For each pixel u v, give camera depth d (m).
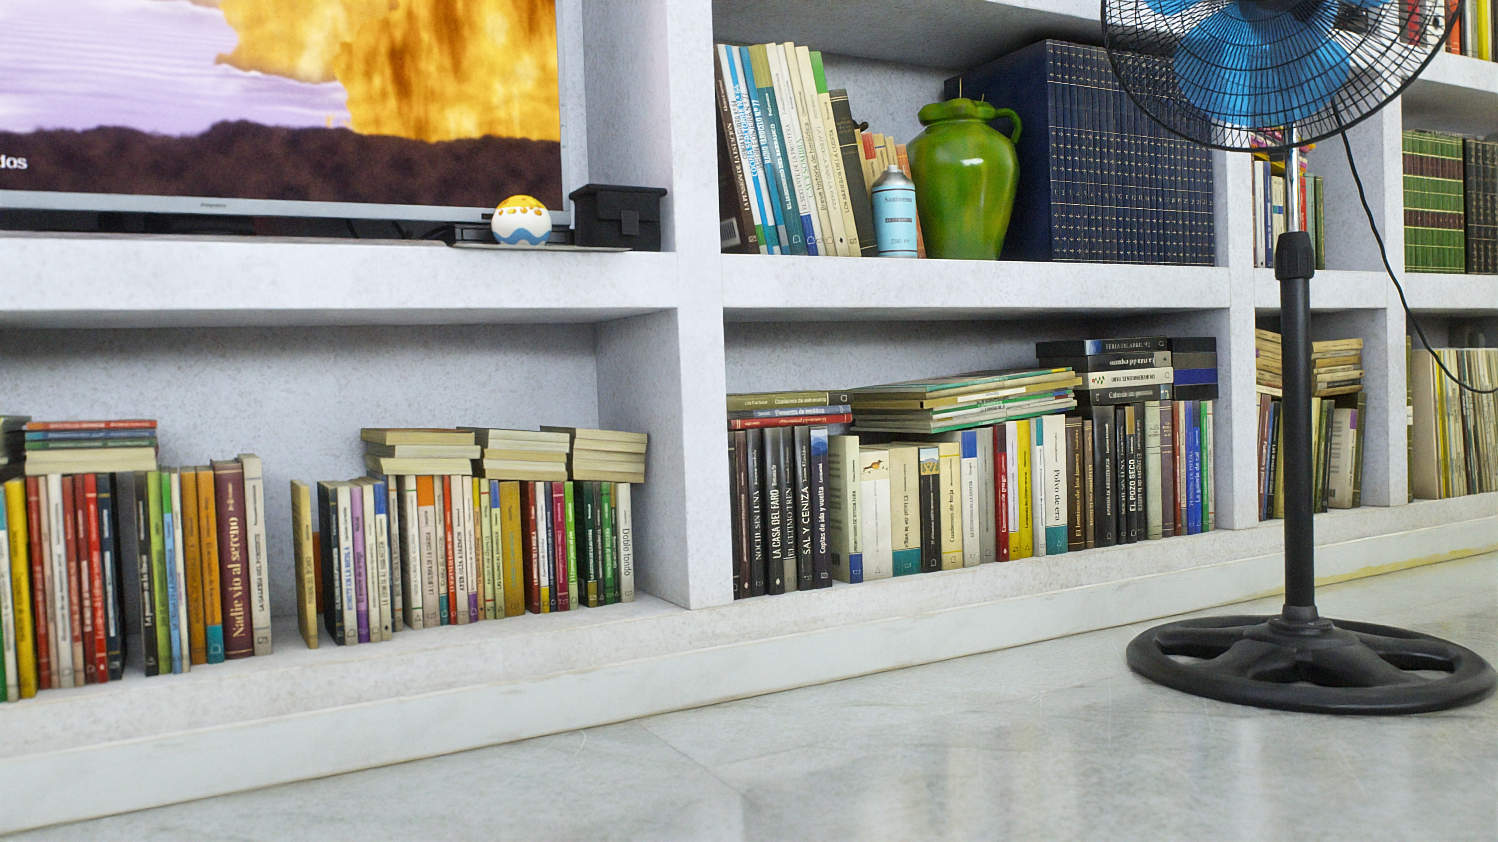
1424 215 2.221
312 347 1.510
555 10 1.440
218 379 1.455
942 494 1.655
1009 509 1.718
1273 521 2.034
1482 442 2.320
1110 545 1.821
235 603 1.248
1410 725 1.245
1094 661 1.580
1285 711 1.316
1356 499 2.169
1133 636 1.717
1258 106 2.371
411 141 1.357
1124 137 1.818
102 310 1.124
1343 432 2.167
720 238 1.554
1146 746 1.216
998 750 1.224
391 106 1.345
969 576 1.654
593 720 1.362
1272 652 1.448
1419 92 2.300
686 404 1.428
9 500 1.097
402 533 1.406
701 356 1.437
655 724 1.365
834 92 1.554
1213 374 1.941
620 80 1.557
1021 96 1.793
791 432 1.534
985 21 1.750
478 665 1.305
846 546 1.585
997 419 1.712
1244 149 1.421
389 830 1.059
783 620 1.503
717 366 1.448
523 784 1.173
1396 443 2.163
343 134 1.319
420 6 1.359
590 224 1.384
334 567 1.297
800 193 1.528
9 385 1.343
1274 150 1.395
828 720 1.356
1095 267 1.767
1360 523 2.112
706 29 1.432
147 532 1.180
